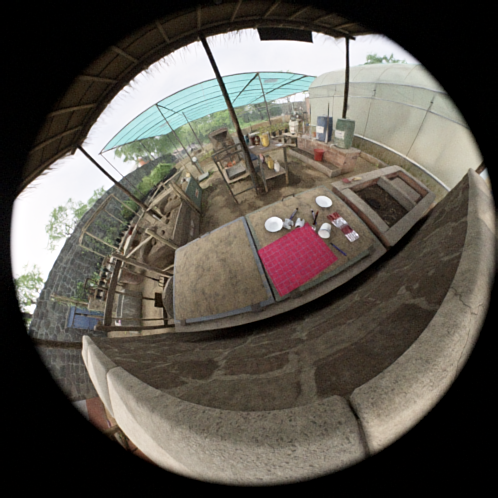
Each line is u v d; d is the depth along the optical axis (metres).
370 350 0.089
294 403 0.066
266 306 0.579
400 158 0.931
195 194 2.382
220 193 2.533
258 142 1.527
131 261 0.940
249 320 0.560
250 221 0.901
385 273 0.406
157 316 1.355
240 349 0.368
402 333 0.064
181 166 7.620
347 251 0.557
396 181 0.769
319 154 1.783
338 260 0.553
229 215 2.002
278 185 2.058
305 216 0.770
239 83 1.811
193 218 1.961
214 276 0.739
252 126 6.695
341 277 0.525
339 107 1.435
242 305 0.592
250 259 0.729
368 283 0.471
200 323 0.613
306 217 0.764
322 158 1.971
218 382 0.152
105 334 1.282
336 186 0.866
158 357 0.279
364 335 0.144
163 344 0.506
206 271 0.779
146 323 1.324
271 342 0.369
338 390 0.056
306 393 0.079
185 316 0.635
